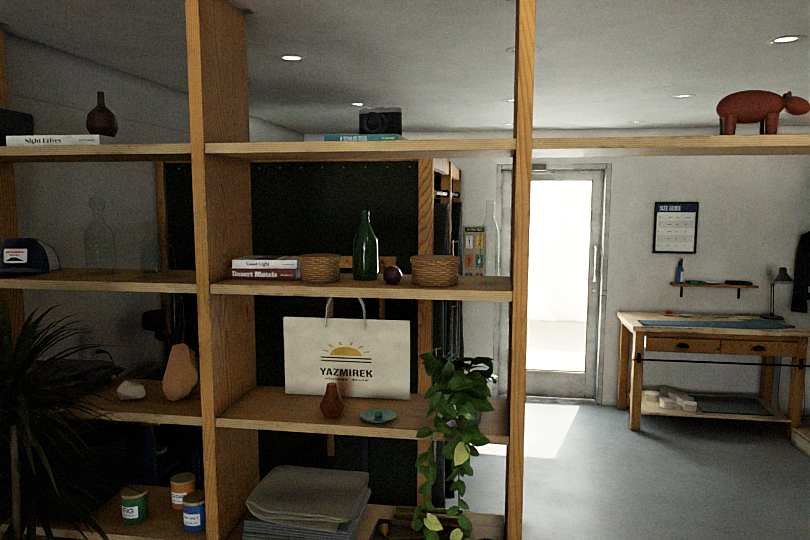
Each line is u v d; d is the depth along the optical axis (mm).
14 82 2182
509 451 1625
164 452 2587
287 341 1948
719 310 5095
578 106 3837
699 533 3288
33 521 1491
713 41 2253
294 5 1836
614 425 4855
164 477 2728
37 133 2287
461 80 2996
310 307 3049
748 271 5023
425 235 2899
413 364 2999
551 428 4791
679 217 5050
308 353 1941
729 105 1529
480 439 1555
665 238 5087
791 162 4875
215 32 1714
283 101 3645
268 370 3126
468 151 1601
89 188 2586
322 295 1659
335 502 1843
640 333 4645
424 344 2963
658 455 4288
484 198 5294
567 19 1978
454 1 1798
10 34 2160
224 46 1772
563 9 1873
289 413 1790
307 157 1835
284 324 1942
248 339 1987
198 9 1616
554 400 5443
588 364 5420
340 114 4205
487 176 5267
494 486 3825
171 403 1878
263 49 2376
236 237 1880
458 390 1583
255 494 1844
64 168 2434
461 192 5319
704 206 5017
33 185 2272
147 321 2784
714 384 5172
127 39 2228
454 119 4467
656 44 2297
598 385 5328
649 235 5113
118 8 1865
